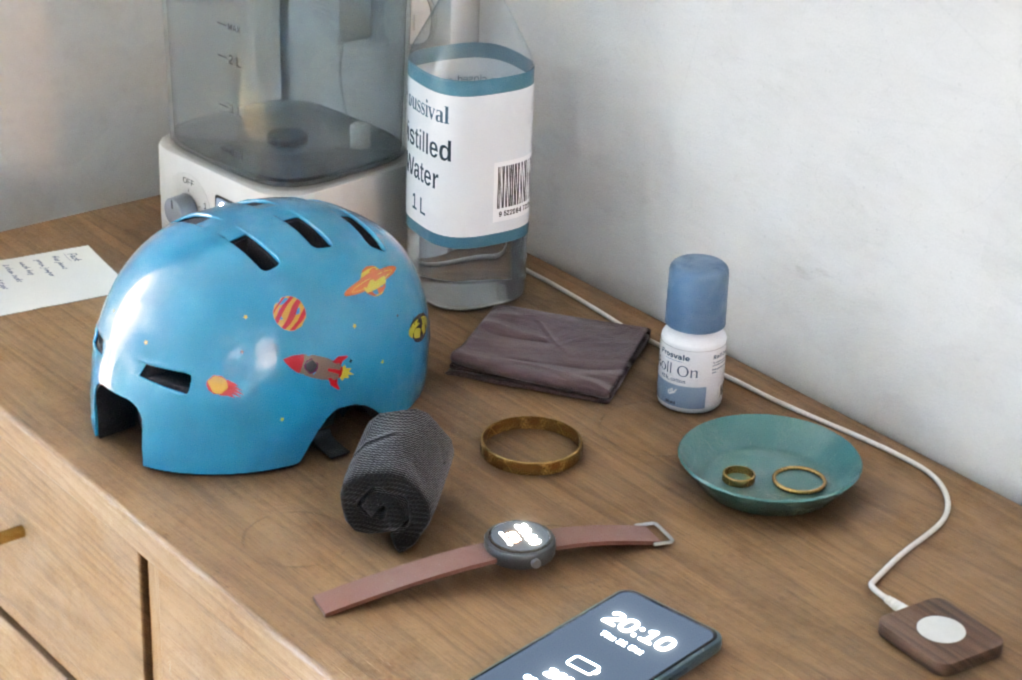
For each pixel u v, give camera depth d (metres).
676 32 1.494
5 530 1.436
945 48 1.304
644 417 1.410
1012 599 1.218
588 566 1.235
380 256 1.368
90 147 1.808
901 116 1.347
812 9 1.385
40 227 1.673
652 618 1.170
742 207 1.485
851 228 1.406
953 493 1.329
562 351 1.480
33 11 1.728
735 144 1.475
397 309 1.368
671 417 1.411
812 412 1.425
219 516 1.274
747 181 1.474
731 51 1.455
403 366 1.380
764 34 1.425
